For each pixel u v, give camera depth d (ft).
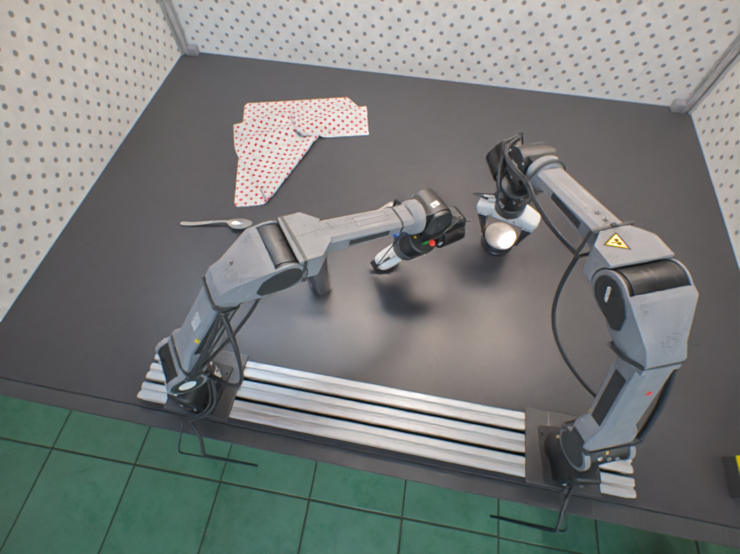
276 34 4.096
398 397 2.525
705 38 3.411
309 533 4.195
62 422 4.740
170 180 3.520
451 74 4.124
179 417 2.556
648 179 3.515
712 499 2.319
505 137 3.774
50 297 2.963
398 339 2.798
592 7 3.365
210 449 4.593
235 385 2.012
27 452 4.581
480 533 4.196
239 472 4.476
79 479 4.446
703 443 2.466
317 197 3.423
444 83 4.164
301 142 3.710
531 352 2.751
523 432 2.499
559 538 4.169
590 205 1.723
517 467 2.314
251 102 4.025
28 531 4.208
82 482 4.431
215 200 3.409
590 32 3.536
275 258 1.686
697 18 3.295
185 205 3.384
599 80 3.894
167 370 2.091
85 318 2.881
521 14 3.512
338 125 3.830
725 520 2.268
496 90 4.108
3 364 2.717
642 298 1.418
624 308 1.440
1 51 2.592
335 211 3.349
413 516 4.267
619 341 1.520
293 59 4.309
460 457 2.340
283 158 3.626
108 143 3.596
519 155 2.045
